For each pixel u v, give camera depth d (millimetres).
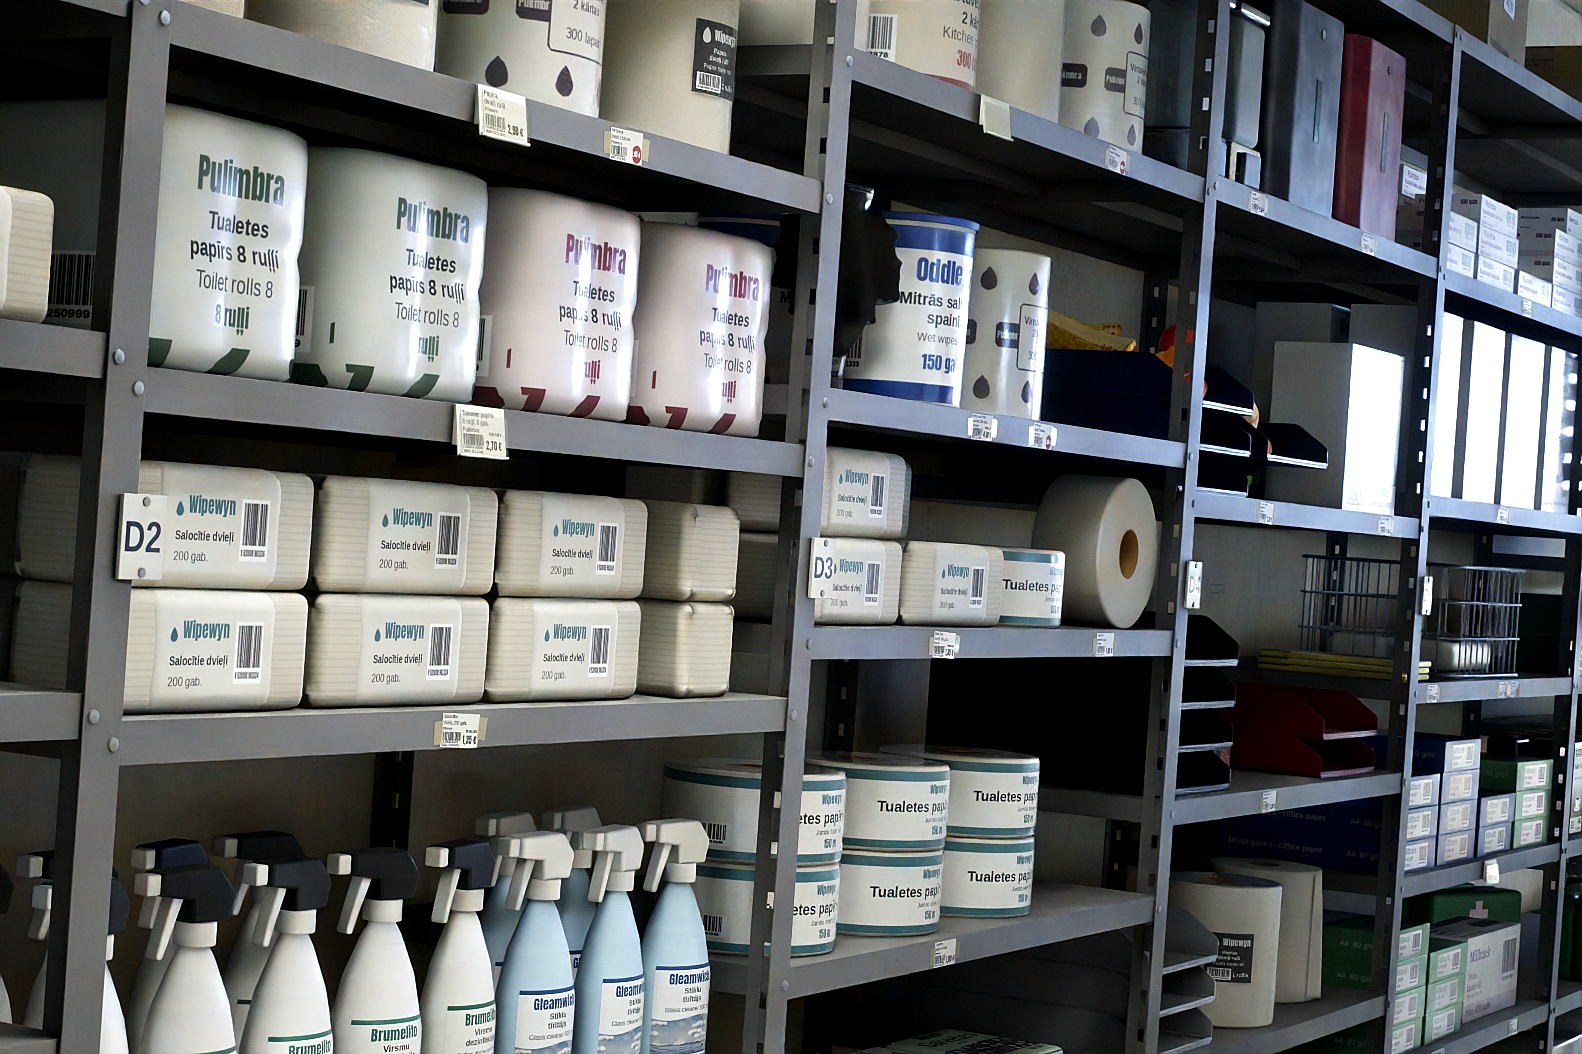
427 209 2412
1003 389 3475
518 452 3114
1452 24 4669
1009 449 3886
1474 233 4916
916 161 3829
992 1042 3620
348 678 2361
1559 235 5374
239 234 2211
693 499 3058
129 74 2056
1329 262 4777
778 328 3361
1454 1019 5091
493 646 2547
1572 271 5465
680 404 2775
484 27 2591
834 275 2955
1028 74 3483
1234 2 3974
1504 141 5760
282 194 2246
